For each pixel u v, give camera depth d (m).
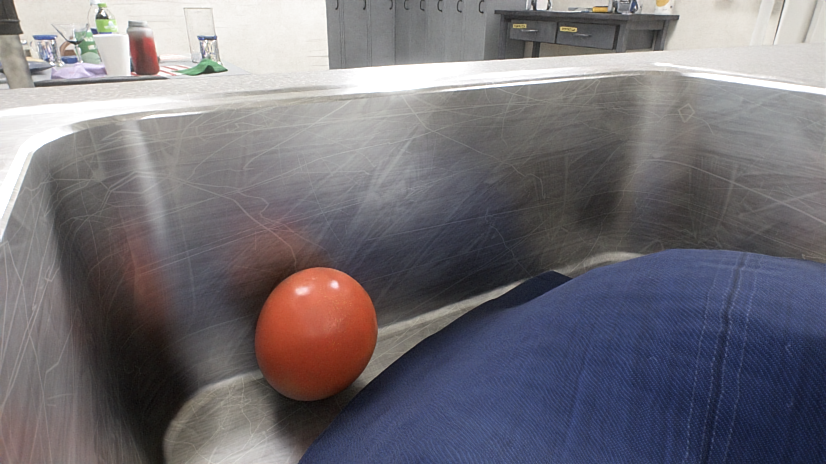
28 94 0.299
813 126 0.349
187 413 0.291
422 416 0.216
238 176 0.280
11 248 0.130
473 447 0.177
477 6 4.145
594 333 0.244
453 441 0.181
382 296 0.358
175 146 0.258
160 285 0.272
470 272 0.395
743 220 0.398
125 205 0.249
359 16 5.127
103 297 0.235
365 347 0.285
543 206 0.415
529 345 0.253
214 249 0.285
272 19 2.831
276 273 0.310
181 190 0.266
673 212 0.447
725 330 0.218
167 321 0.279
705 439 0.200
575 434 0.200
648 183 0.453
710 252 0.280
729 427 0.200
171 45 2.626
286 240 0.306
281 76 0.379
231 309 0.302
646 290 0.256
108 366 0.212
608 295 0.265
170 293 0.278
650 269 0.272
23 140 0.196
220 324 0.301
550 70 0.406
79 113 0.241
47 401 0.121
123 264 0.250
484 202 0.380
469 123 0.350
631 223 0.468
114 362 0.230
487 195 0.379
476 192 0.373
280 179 0.293
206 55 1.724
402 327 0.371
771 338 0.208
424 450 0.177
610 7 3.180
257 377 0.320
